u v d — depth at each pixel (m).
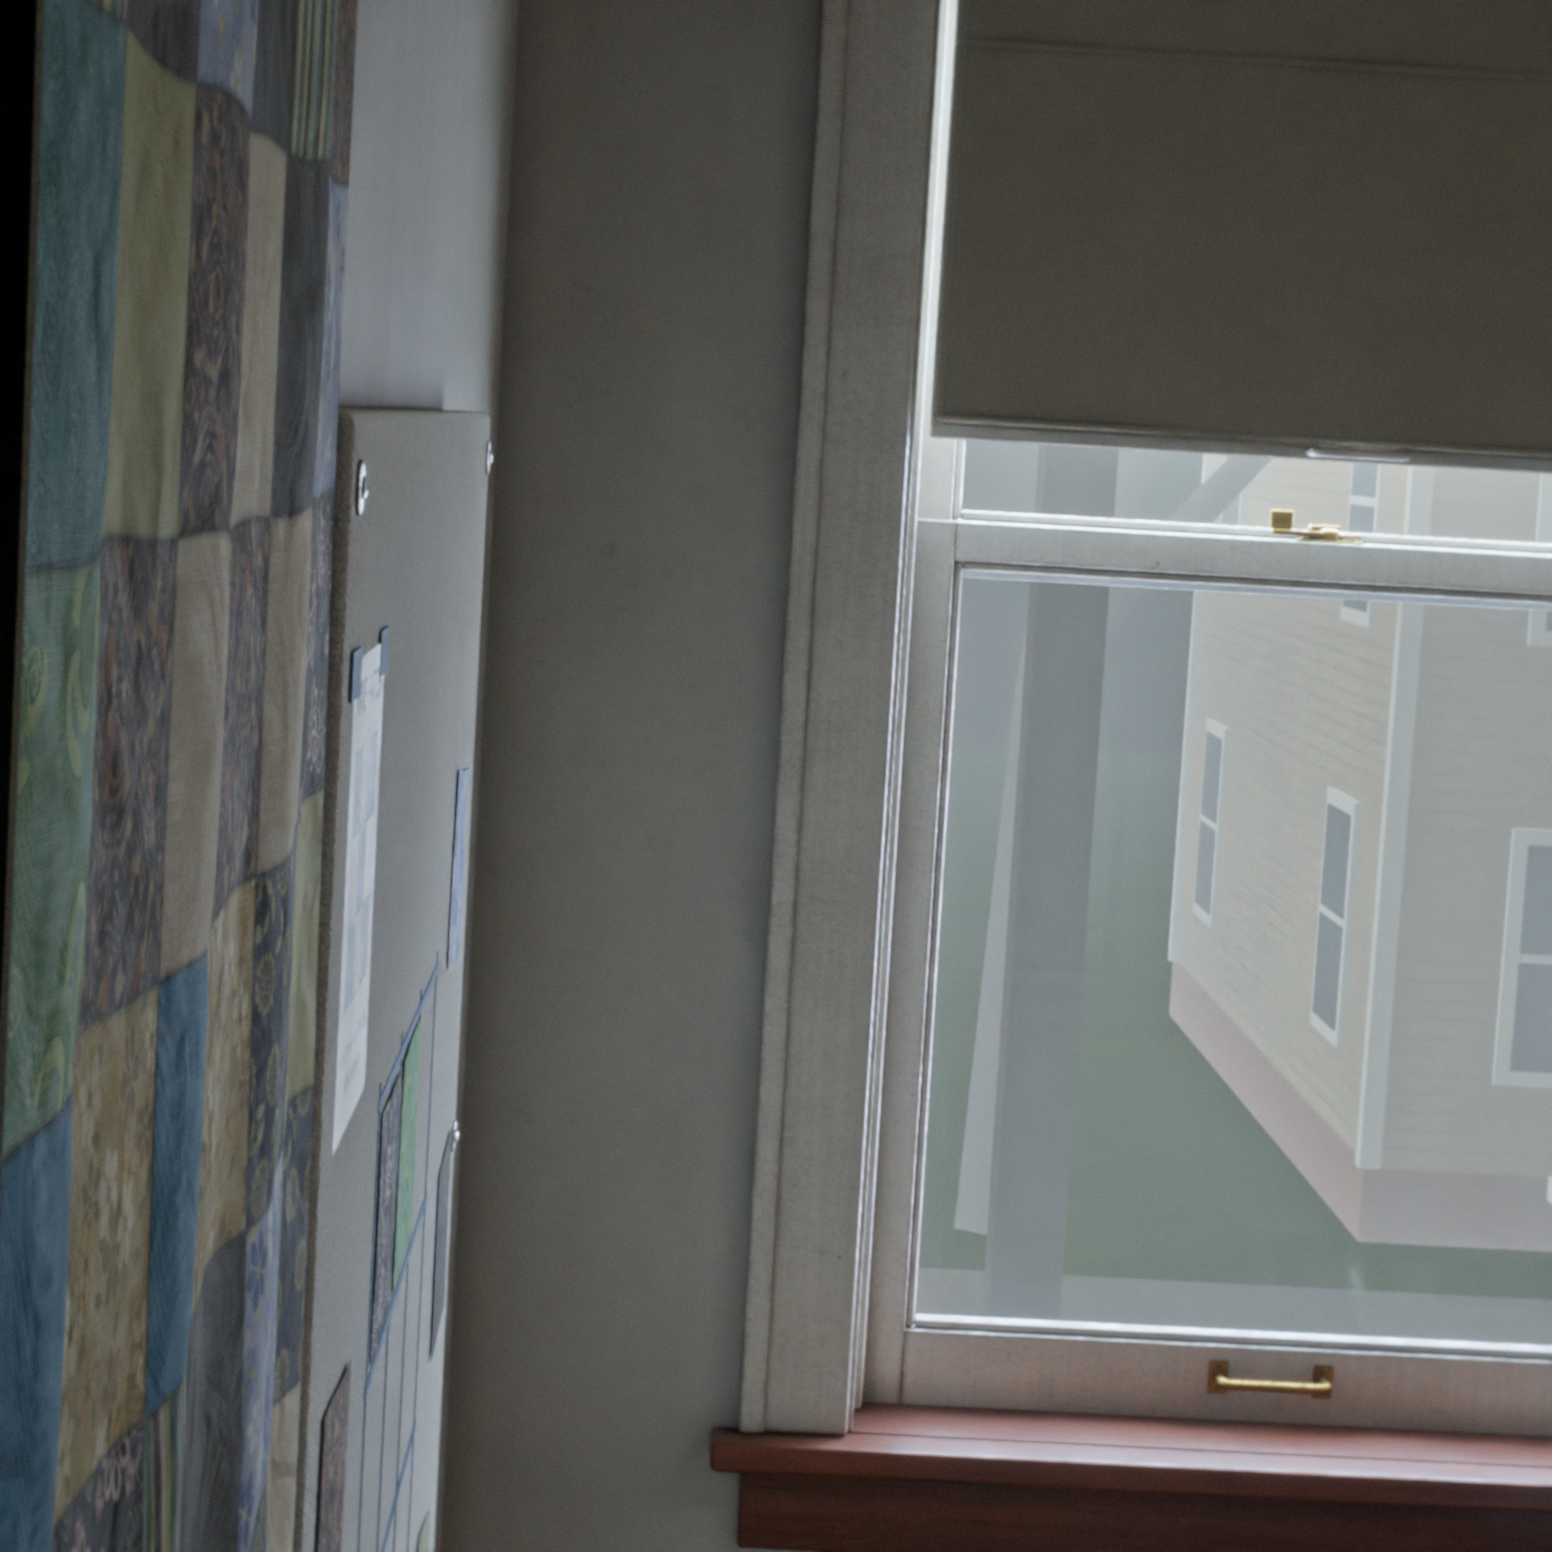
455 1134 2.436
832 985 3.227
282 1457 1.306
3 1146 0.669
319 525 1.254
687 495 3.197
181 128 0.846
